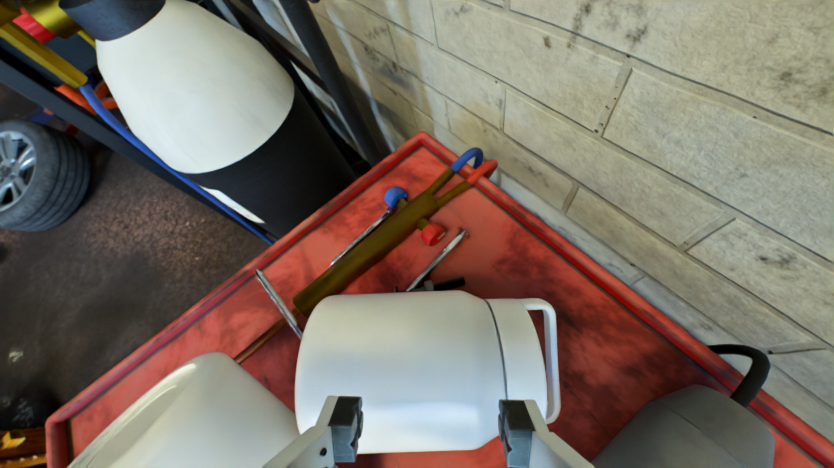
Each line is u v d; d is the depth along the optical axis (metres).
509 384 0.171
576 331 0.250
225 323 0.322
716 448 0.161
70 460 0.290
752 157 0.191
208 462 0.141
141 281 1.392
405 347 0.173
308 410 0.165
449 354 0.170
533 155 0.370
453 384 0.165
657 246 0.308
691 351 0.221
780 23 0.145
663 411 0.184
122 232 1.565
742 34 0.158
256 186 0.417
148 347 0.317
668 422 0.177
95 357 1.262
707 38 0.170
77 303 1.415
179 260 1.400
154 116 0.324
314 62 0.342
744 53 0.162
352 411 0.123
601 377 0.233
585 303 0.258
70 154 1.633
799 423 0.191
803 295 0.224
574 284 0.267
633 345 0.238
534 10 0.241
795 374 0.278
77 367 1.259
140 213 1.601
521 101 0.323
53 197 1.573
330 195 0.518
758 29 0.152
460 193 0.316
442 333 0.177
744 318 0.281
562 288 0.267
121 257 1.487
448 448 0.177
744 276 0.252
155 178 1.706
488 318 0.190
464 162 0.327
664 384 0.223
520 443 0.114
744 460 0.157
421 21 0.368
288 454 0.104
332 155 0.507
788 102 0.161
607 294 0.257
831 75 0.144
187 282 1.334
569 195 0.367
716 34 0.166
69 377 1.245
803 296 0.224
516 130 0.364
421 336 0.177
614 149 0.270
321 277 0.294
